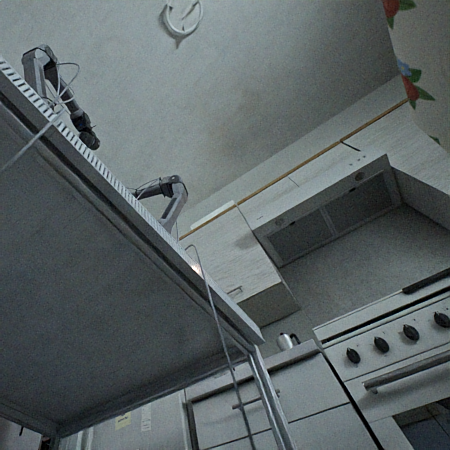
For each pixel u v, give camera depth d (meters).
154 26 2.127
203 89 2.353
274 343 1.468
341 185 1.487
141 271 0.673
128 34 2.149
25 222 0.598
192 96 2.379
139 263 0.660
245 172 2.733
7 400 0.963
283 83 2.341
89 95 2.360
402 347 0.786
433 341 0.753
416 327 0.797
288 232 1.624
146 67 2.264
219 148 2.608
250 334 0.755
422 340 0.769
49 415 1.023
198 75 2.299
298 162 2.363
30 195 0.566
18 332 0.780
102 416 0.955
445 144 0.405
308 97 2.400
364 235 1.569
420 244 1.359
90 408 1.001
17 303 0.721
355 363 0.829
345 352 0.863
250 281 1.512
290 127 2.524
